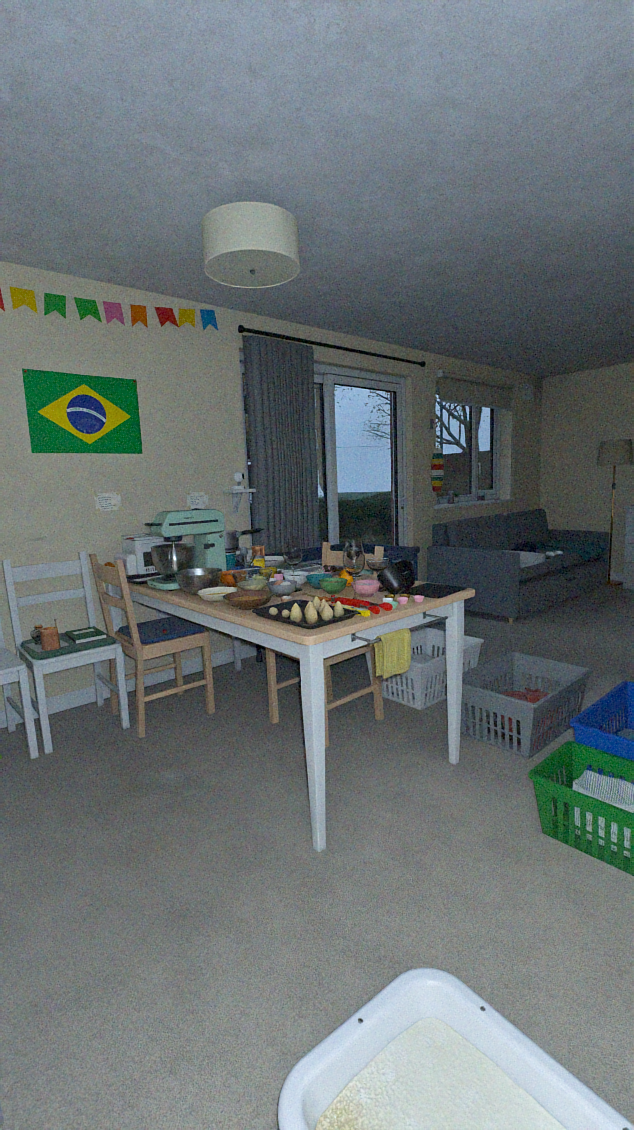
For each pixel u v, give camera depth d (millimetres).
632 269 2936
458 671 2135
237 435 3489
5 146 1686
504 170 1943
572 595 4894
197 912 1481
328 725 2614
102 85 1451
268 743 2454
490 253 2671
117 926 1441
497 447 5880
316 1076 928
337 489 4237
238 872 1632
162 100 1520
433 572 4763
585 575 5051
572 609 4667
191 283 2913
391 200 2129
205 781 2154
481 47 1372
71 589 2824
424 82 1491
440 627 4272
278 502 3668
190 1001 1218
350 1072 969
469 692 2369
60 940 1400
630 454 5355
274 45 1343
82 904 1523
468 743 2377
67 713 2876
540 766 1760
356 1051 983
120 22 1253
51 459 2756
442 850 1693
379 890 1536
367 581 2101
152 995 1236
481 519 4899
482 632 4084
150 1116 988
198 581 2137
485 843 1716
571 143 1791
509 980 1237
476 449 5593
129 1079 1054
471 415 5514
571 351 4864
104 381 2891
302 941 1372
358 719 2667
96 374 2863
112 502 2988
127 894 1557
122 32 1281
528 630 4086
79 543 2891
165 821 1900
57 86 1445
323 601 1756
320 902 1501
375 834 1785
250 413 3501
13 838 1831
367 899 1504
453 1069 966
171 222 2233
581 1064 1047
